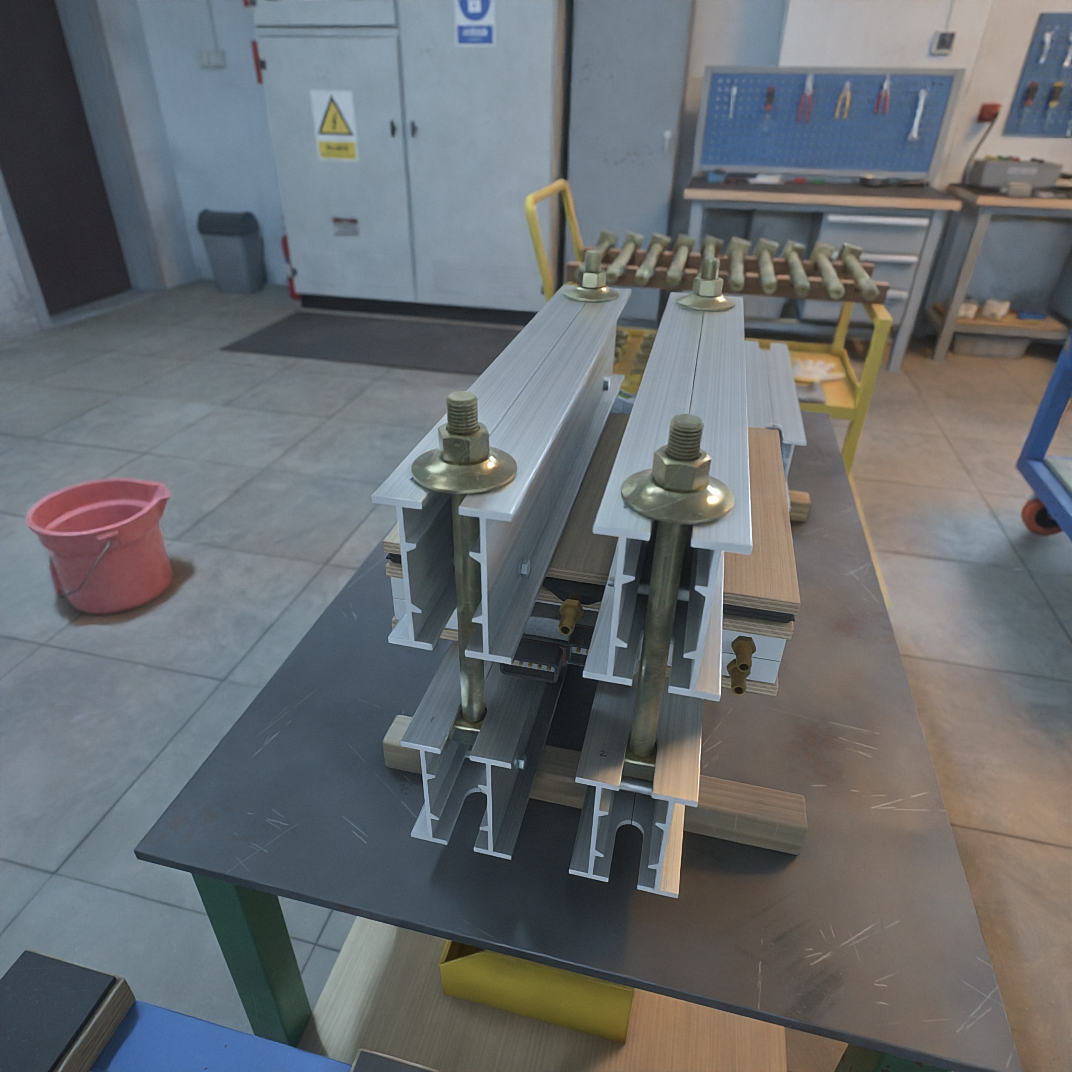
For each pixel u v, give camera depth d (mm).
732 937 595
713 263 834
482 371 3512
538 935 594
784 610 564
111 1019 540
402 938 999
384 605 970
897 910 617
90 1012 522
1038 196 3300
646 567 585
